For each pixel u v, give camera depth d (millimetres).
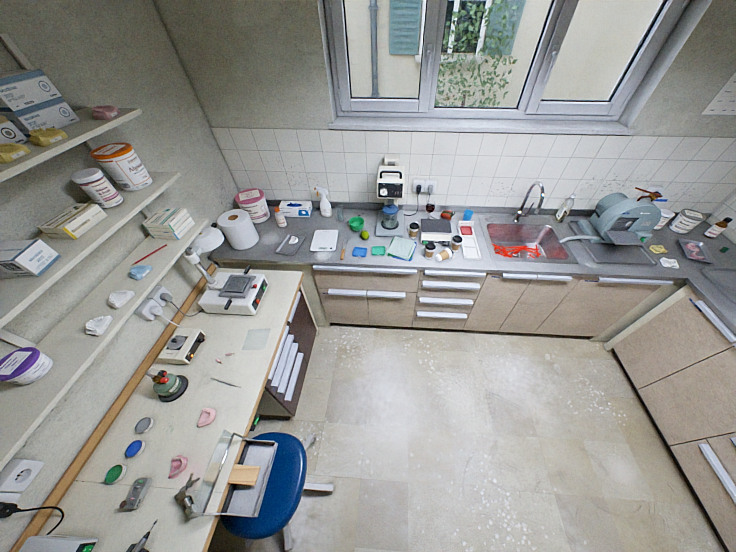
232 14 1295
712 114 1480
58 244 860
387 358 2181
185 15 1308
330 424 1854
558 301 1871
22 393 791
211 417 1155
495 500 1578
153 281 1090
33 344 892
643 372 1864
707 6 1182
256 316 1531
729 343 1398
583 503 1568
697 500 1568
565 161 1719
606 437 1795
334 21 1366
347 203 2057
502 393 1991
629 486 1620
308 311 1992
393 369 2118
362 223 1908
